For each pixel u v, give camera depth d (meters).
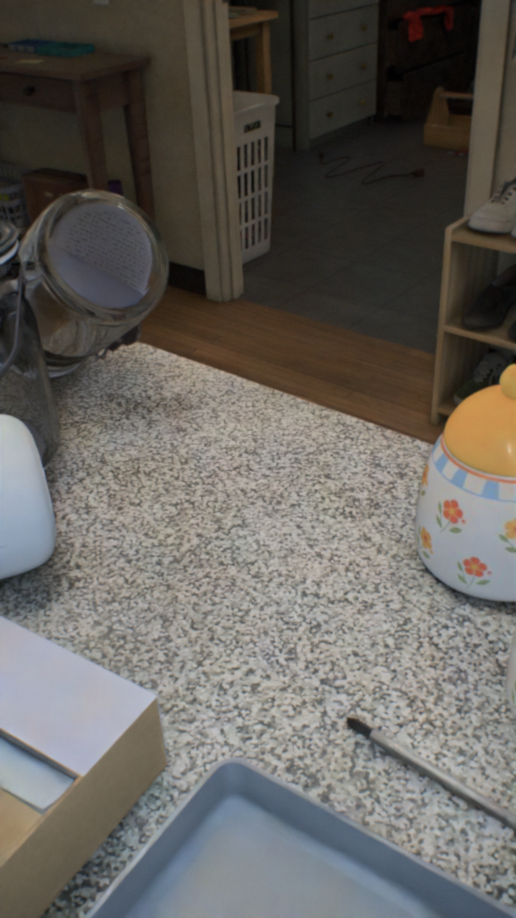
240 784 0.406
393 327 2.925
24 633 0.446
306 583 0.541
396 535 0.575
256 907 0.369
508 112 2.208
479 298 2.249
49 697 0.410
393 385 2.602
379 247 3.539
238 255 3.133
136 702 0.405
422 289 3.172
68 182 3.093
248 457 0.660
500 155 2.271
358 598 0.527
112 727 0.394
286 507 0.606
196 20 2.664
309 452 0.661
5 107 3.446
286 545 0.572
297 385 2.630
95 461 0.665
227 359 2.791
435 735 0.442
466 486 0.488
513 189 2.110
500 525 0.483
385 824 0.403
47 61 2.861
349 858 0.381
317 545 0.570
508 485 0.477
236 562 0.560
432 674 0.476
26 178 3.176
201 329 2.984
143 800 0.419
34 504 0.508
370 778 0.423
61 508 0.618
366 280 3.265
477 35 5.495
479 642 0.493
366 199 4.051
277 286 3.259
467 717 0.451
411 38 4.954
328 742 0.442
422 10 4.959
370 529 0.582
